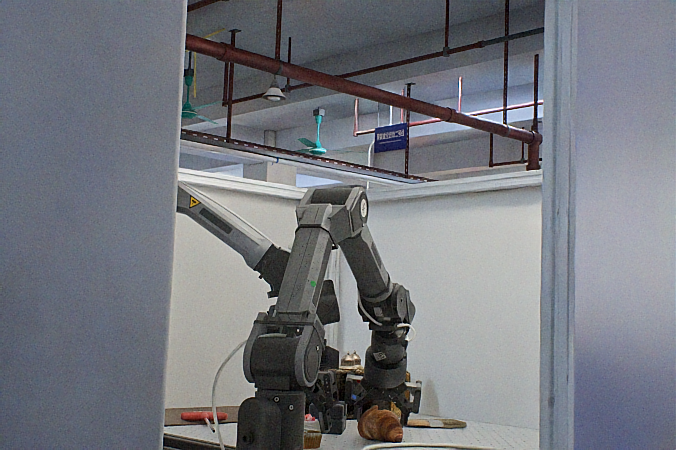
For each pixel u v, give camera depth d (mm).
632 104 907
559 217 844
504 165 13313
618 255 876
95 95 903
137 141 933
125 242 917
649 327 905
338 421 1814
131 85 931
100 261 898
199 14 7697
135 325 920
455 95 11075
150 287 934
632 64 911
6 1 847
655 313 914
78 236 883
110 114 913
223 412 1944
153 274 937
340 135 12516
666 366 922
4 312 831
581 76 851
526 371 2092
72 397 871
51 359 859
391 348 1634
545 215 855
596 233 853
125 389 909
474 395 2190
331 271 2547
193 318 2277
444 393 2256
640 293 898
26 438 839
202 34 7733
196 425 1889
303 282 1255
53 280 864
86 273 887
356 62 9377
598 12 875
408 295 1698
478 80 10376
